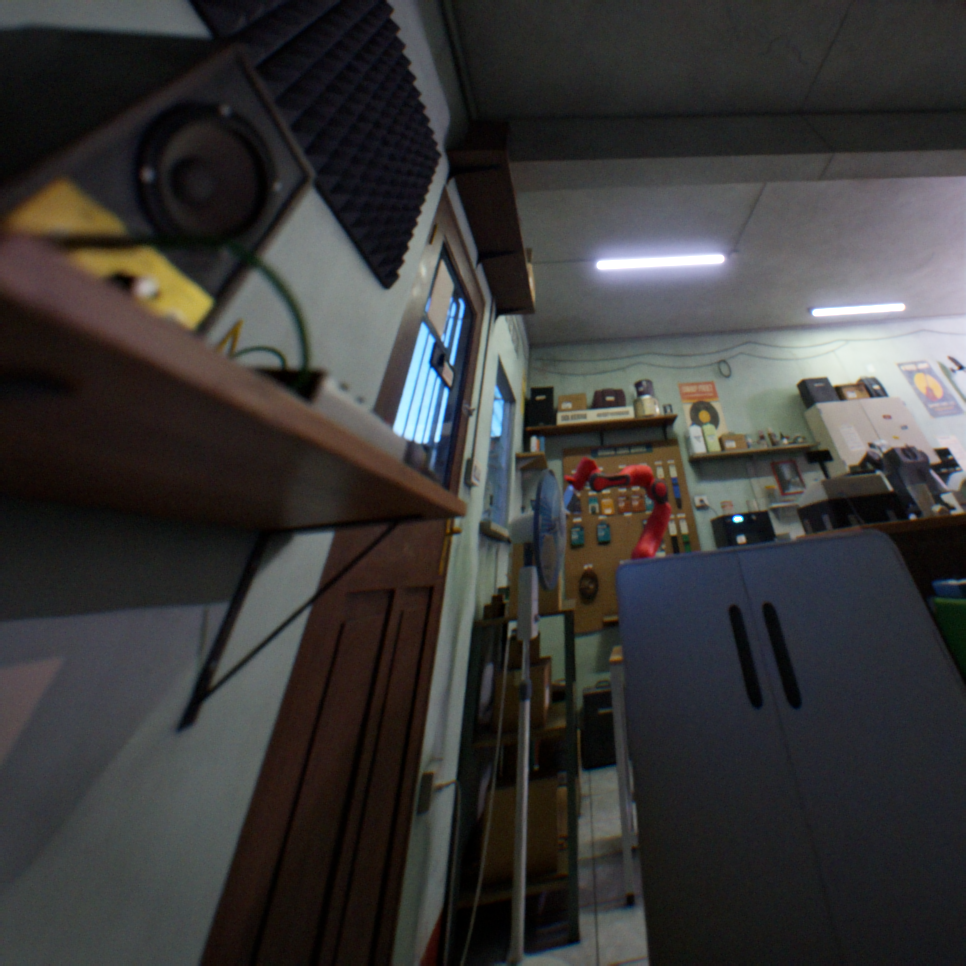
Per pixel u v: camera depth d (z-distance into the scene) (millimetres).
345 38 832
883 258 3675
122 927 392
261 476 349
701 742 899
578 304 3783
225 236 327
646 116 2263
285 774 613
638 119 2235
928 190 2999
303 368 270
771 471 3537
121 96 254
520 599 1531
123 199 248
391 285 1002
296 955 628
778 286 3884
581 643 2743
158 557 439
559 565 1625
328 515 534
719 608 1016
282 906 604
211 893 485
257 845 556
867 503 1588
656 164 1997
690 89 2165
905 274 3942
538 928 1268
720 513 3307
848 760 789
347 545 800
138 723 413
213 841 490
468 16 1783
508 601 1926
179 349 195
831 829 754
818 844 751
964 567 1325
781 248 3396
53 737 347
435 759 1190
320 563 712
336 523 591
